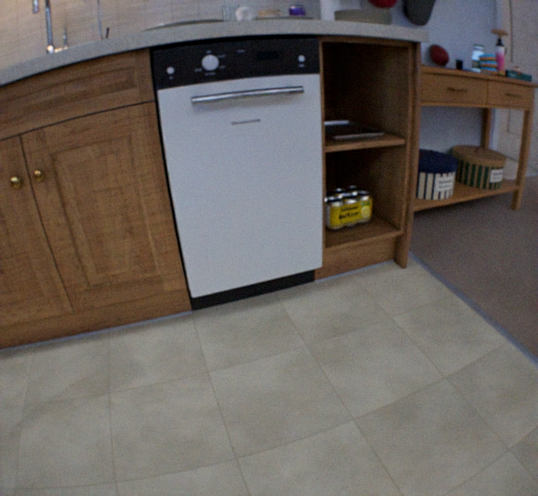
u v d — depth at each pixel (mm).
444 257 1481
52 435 785
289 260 1207
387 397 897
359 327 1154
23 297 961
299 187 1099
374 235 1334
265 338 1140
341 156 1673
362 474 704
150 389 962
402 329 1125
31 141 782
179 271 1104
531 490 552
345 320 1189
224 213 1057
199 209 1026
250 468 742
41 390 926
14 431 771
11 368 994
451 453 710
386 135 1246
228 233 1090
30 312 983
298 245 1192
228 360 1062
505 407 790
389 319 1174
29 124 760
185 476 720
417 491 640
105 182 909
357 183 1593
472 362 958
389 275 1396
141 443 797
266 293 1344
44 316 1007
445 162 1612
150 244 1041
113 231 978
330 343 1101
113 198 937
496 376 892
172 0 1183
